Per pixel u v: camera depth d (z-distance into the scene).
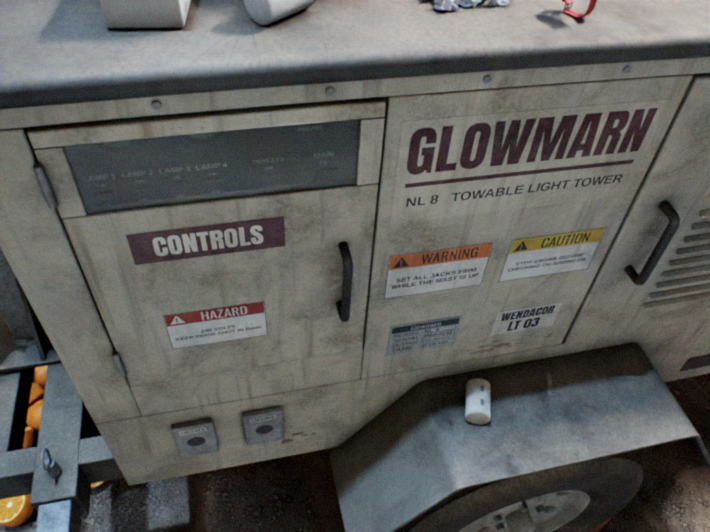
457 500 1.205
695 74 0.787
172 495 1.724
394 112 0.717
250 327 0.941
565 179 0.867
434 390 1.173
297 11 0.696
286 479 1.774
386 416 1.229
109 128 0.643
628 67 0.743
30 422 1.746
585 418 1.145
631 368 1.231
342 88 0.677
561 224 0.940
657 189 0.925
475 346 1.144
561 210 0.915
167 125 0.656
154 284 0.826
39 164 0.652
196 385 1.028
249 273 0.853
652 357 1.356
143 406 1.038
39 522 1.184
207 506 1.707
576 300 1.109
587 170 0.864
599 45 0.699
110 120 0.646
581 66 0.730
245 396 1.087
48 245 0.741
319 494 1.748
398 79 0.685
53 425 1.314
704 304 1.225
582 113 0.784
